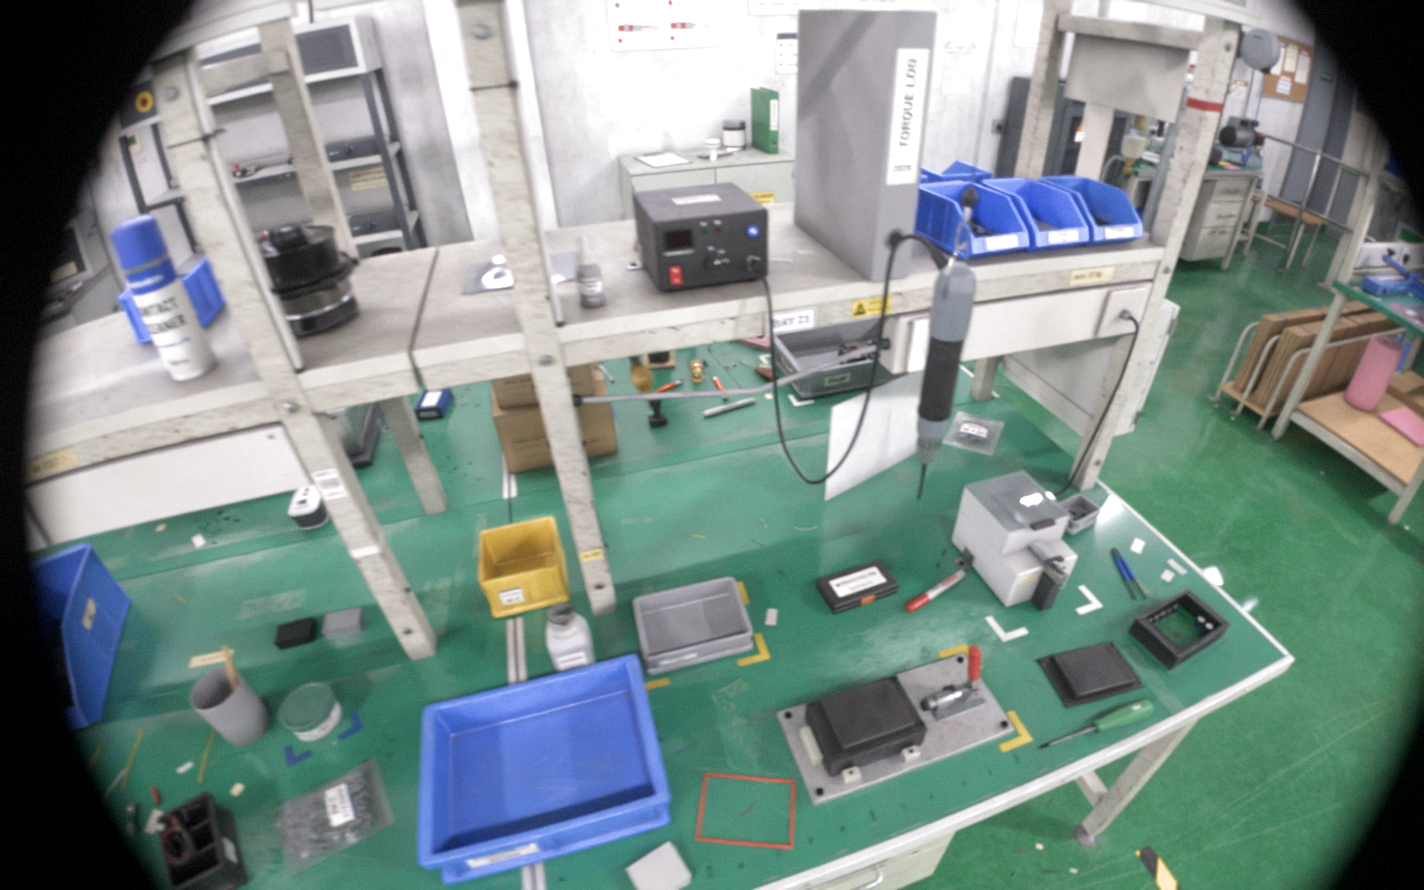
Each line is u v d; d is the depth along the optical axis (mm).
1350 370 2924
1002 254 915
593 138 3366
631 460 1380
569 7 2955
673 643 984
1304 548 2195
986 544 1048
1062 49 1082
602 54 3133
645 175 3144
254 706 838
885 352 936
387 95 2879
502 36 550
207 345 681
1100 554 1125
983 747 842
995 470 1330
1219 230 4316
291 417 690
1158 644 930
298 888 687
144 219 575
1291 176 5349
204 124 501
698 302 787
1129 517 1202
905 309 877
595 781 809
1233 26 753
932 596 1044
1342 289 2278
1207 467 2606
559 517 1237
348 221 2876
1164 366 3325
